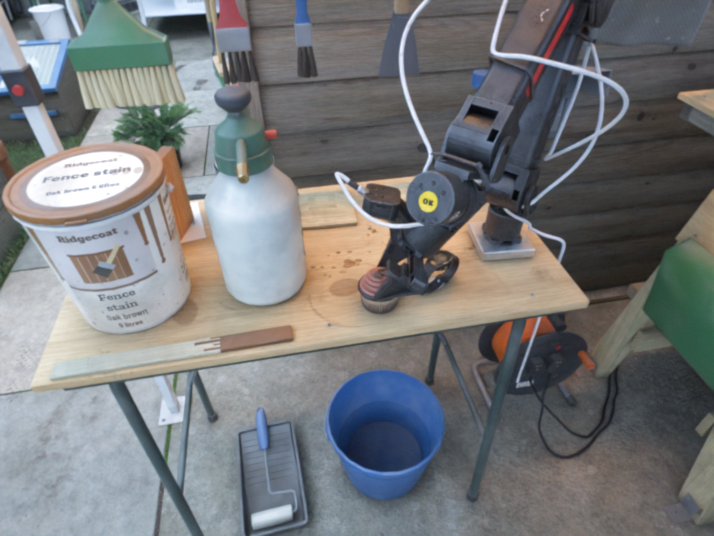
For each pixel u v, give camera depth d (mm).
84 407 1425
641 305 1239
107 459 1300
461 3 1033
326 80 1091
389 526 1161
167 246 654
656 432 1341
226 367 1531
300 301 734
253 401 1434
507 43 569
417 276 597
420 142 1233
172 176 809
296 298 739
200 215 915
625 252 1662
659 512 1178
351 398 1253
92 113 3100
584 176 1408
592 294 1757
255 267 665
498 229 785
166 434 1357
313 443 1328
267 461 1271
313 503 1205
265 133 607
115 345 672
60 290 1817
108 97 746
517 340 830
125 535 1153
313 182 1251
